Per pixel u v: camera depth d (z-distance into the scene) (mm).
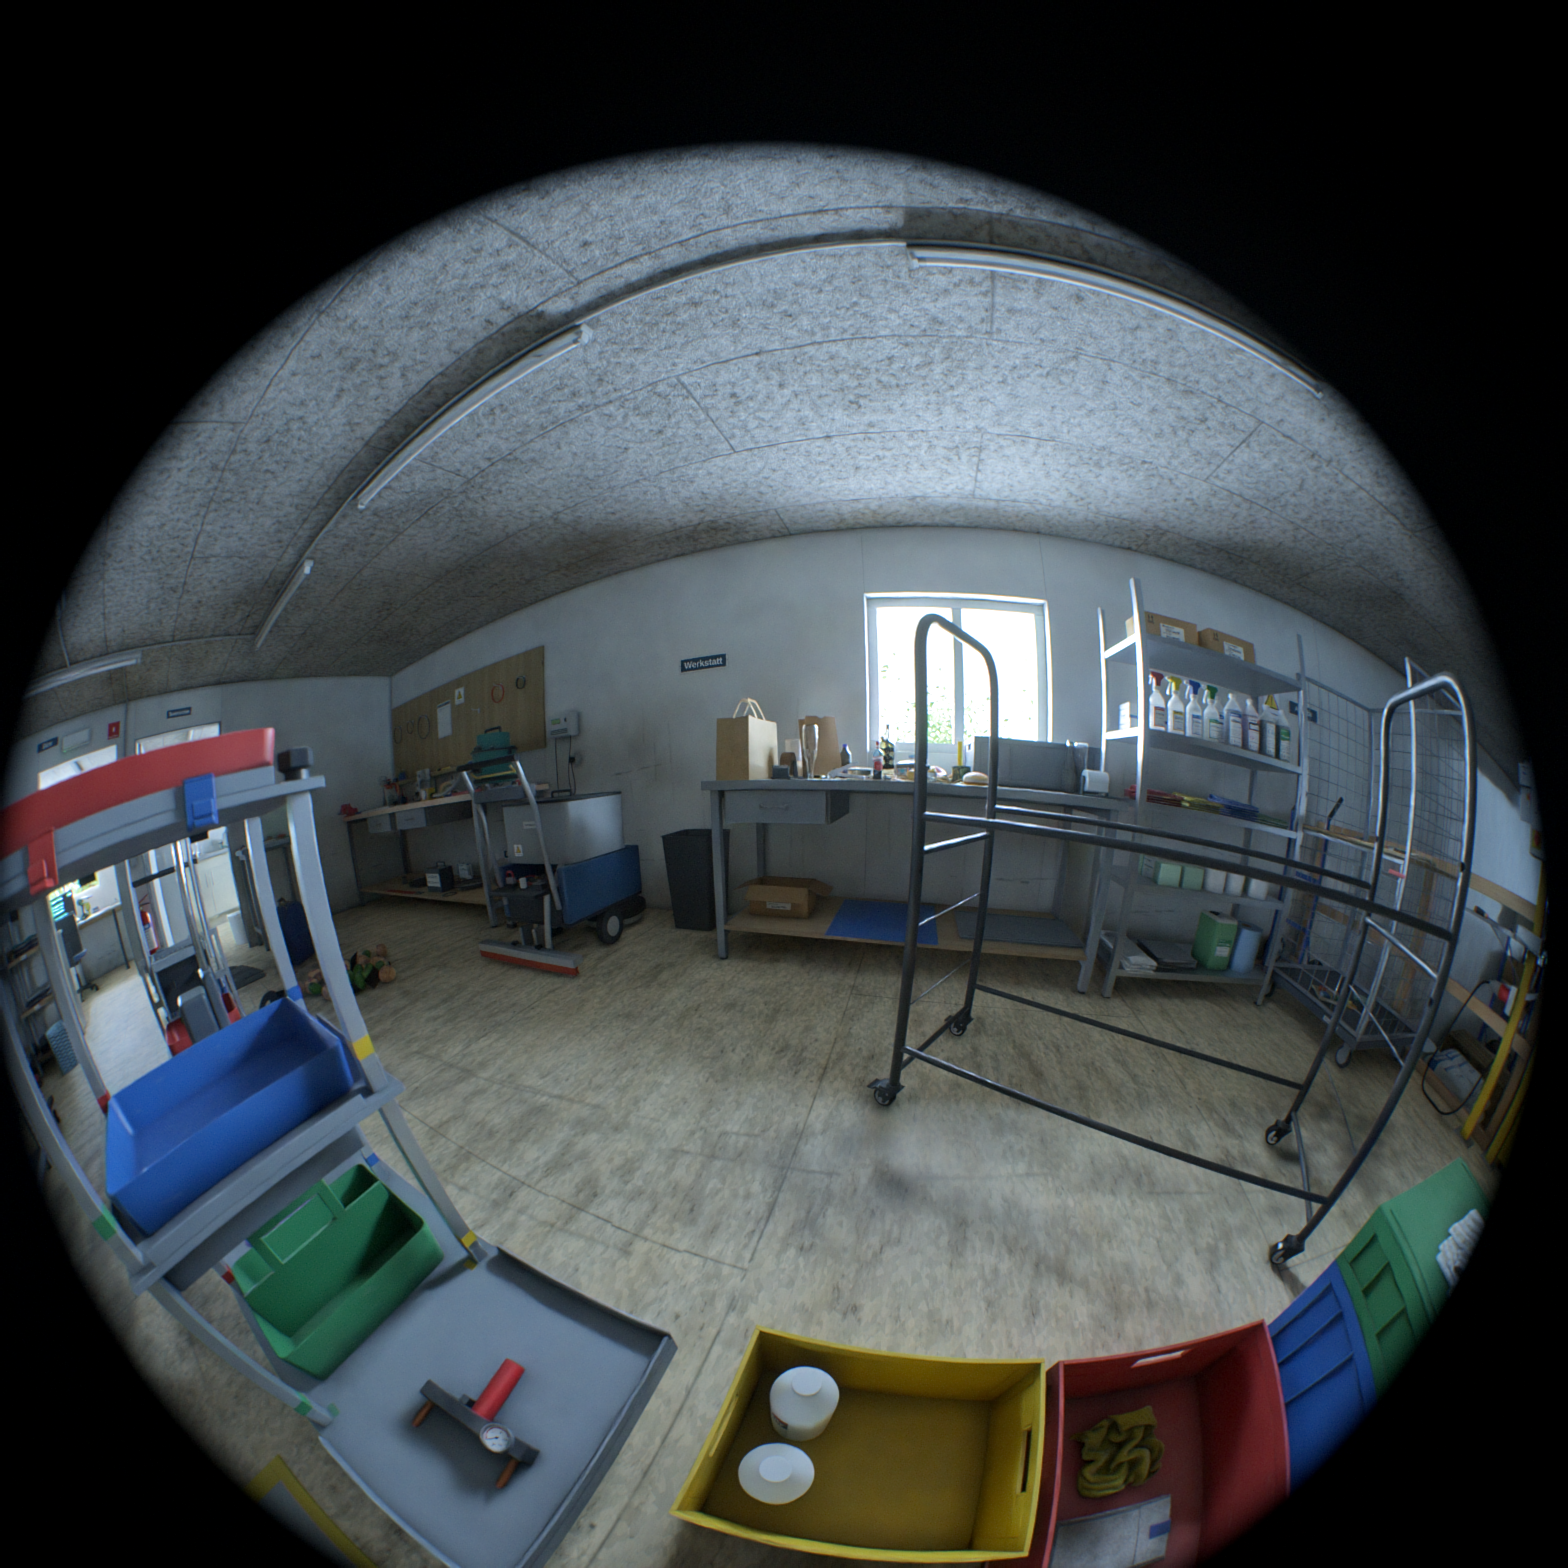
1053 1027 1505
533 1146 1024
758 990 1909
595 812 2185
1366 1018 678
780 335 590
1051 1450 217
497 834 3361
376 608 1870
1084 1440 259
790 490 1572
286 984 490
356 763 3193
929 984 1911
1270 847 1654
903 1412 420
